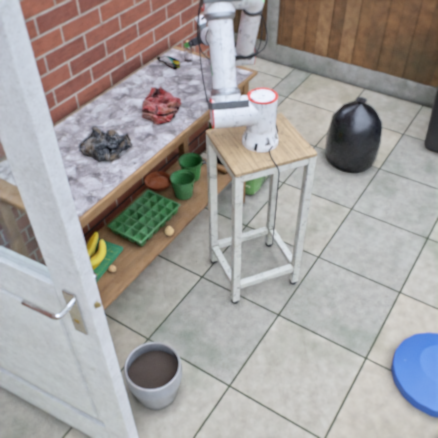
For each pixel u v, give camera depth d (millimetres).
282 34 4164
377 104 3890
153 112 2234
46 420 2202
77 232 1194
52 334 1615
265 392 2284
